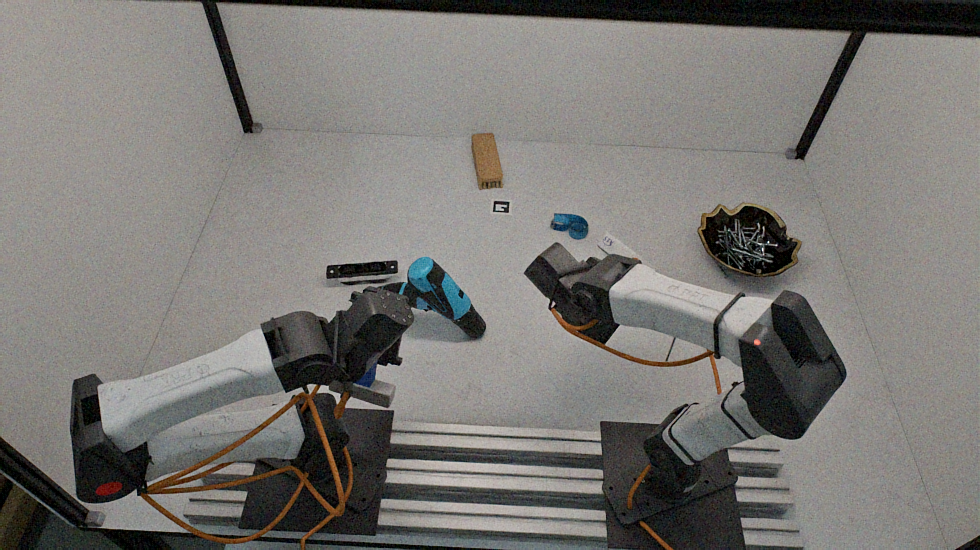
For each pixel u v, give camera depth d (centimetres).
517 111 152.5
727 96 147.0
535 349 122.3
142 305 116.6
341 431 91.8
